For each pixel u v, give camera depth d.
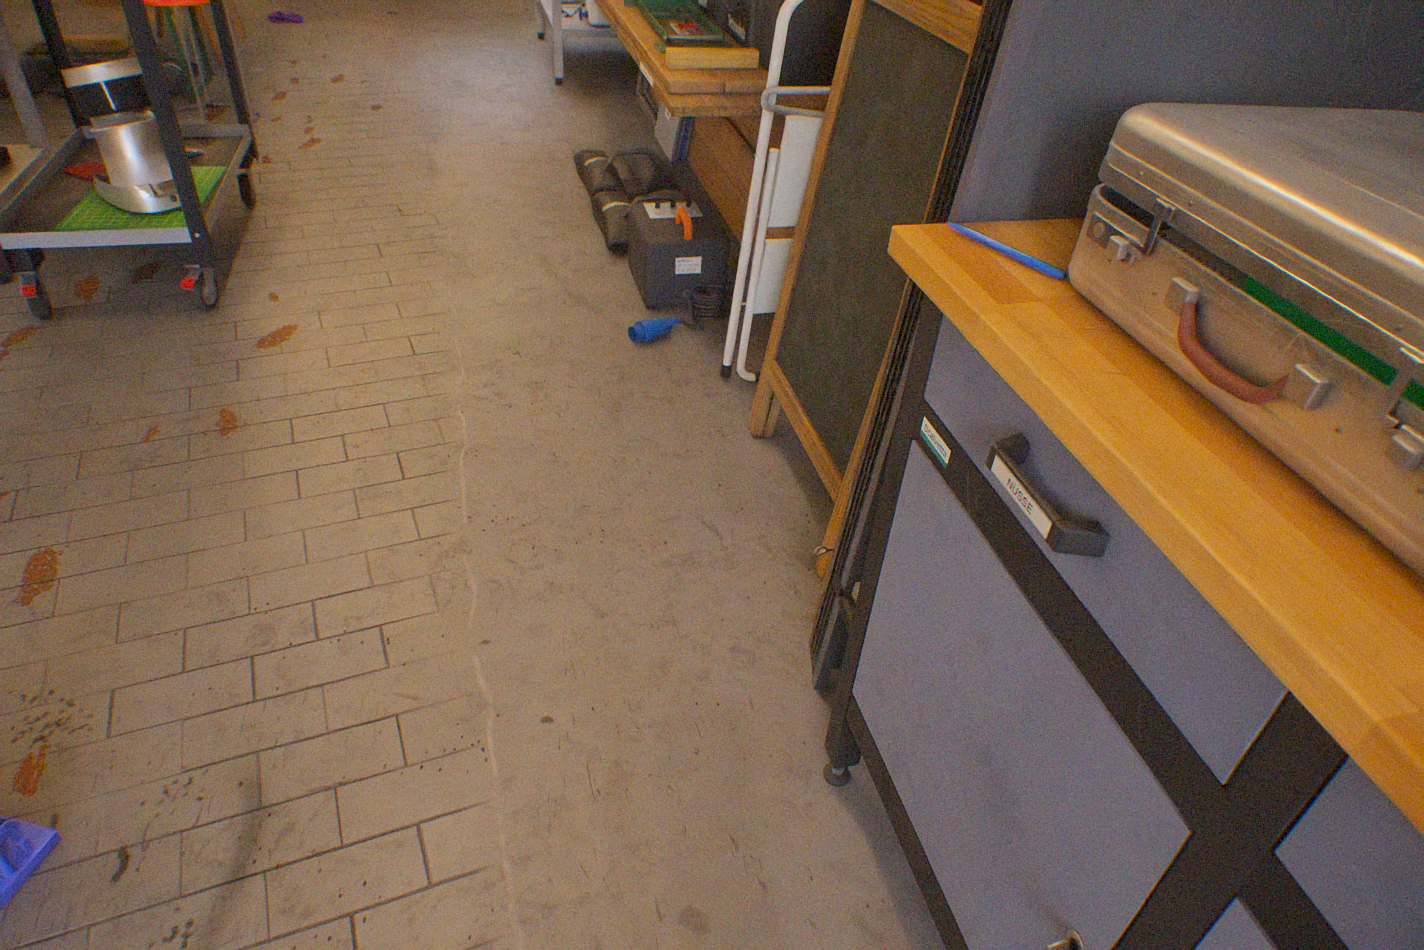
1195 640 0.604
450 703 1.456
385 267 2.665
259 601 1.606
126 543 1.702
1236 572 0.528
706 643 1.587
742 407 2.183
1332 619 0.502
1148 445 0.627
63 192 2.461
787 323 1.897
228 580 1.642
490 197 3.131
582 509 1.852
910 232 0.902
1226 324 0.636
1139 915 0.688
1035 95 0.851
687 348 2.391
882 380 1.144
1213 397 0.655
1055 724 0.771
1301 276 0.576
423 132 3.624
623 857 1.267
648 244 2.429
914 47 1.408
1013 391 0.785
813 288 1.771
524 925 1.186
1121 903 0.707
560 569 1.711
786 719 1.468
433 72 4.308
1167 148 0.677
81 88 2.221
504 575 1.690
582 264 2.754
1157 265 0.695
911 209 1.416
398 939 1.163
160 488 1.831
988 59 0.844
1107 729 0.703
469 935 1.172
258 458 1.925
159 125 2.098
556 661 1.536
